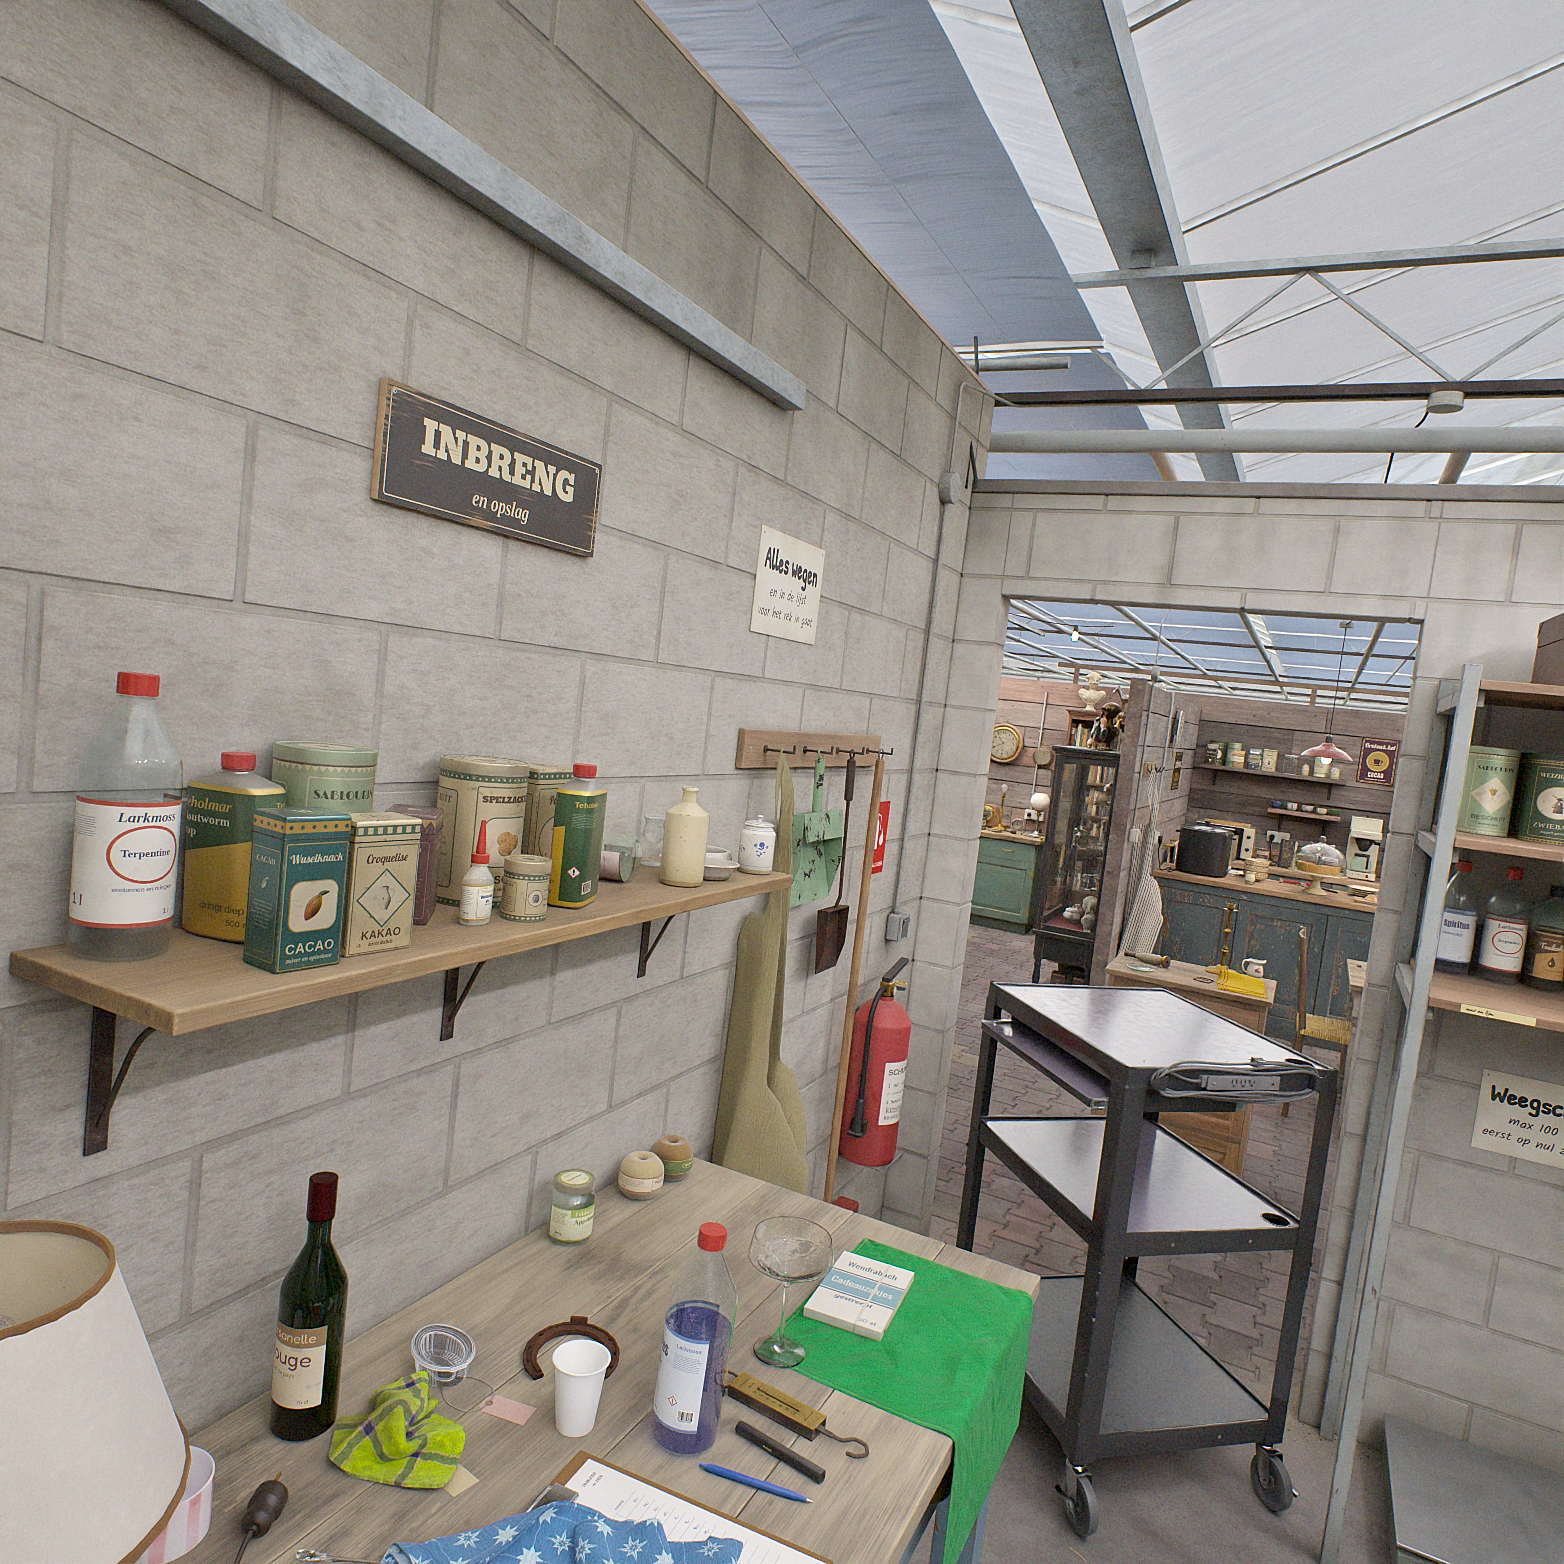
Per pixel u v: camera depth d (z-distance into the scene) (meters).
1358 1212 2.768
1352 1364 2.328
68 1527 0.716
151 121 0.994
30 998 1.003
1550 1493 2.507
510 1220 1.703
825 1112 2.855
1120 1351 2.763
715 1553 1.114
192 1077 1.166
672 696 1.915
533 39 1.404
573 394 1.568
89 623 1.005
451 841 1.355
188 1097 1.165
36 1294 0.868
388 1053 1.418
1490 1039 2.664
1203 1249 2.425
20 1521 0.696
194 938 1.087
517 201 1.362
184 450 1.063
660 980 2.009
